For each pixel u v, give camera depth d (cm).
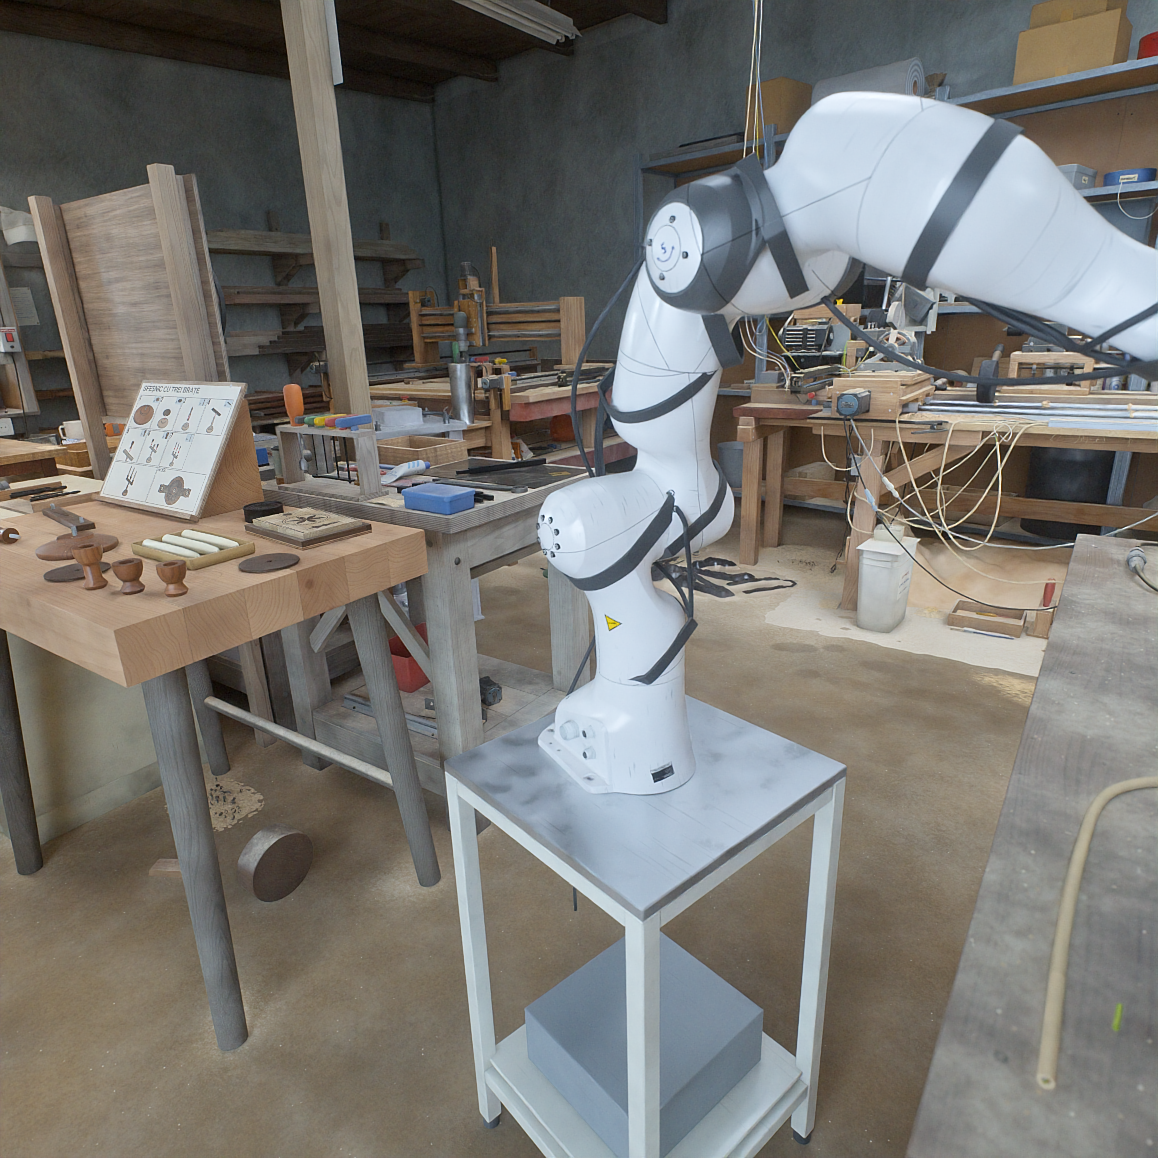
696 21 486.7
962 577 336.3
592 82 553.4
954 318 421.8
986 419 293.7
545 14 399.4
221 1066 135.4
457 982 151.0
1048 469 374.5
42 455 234.3
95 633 110.9
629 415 77.9
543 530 83.9
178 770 124.9
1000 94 346.9
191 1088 131.7
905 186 50.7
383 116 637.9
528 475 201.6
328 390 445.8
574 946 158.6
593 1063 106.5
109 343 234.6
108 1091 131.6
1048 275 52.7
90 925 168.7
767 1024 139.8
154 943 163.2
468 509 168.8
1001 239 50.4
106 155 476.1
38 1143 123.5
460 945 159.9
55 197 457.6
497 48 578.2
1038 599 326.7
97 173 473.6
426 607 176.0
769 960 153.6
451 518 162.2
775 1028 139.0
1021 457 415.6
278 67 551.2
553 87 579.2
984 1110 37.3
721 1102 111.0
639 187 494.5
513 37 505.5
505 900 171.9
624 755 93.8
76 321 236.9
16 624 128.9
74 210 224.5
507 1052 119.7
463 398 367.8
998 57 380.9
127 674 109.6
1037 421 282.7
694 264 60.8
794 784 95.4
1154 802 59.7
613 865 82.4
